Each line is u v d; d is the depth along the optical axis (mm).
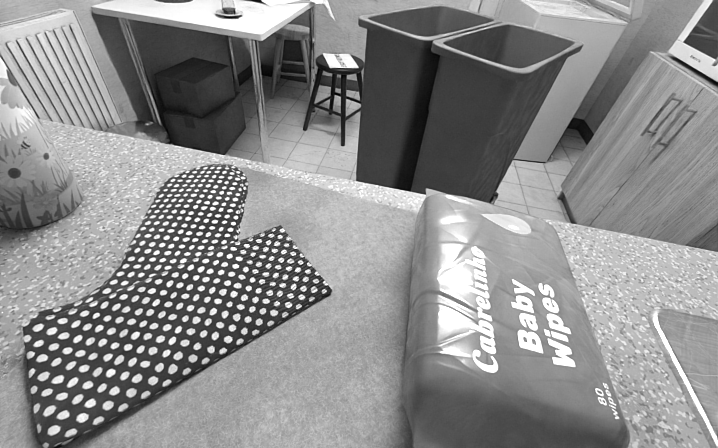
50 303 225
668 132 1188
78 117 1262
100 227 277
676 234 1073
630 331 251
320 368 206
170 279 233
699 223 1003
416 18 1222
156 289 226
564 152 2316
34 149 245
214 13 1394
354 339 222
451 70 904
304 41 2295
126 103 1587
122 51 1508
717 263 315
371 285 255
